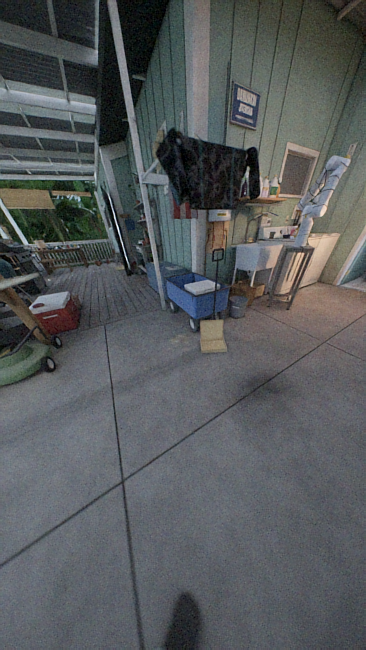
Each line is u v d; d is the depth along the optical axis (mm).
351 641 452
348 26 1743
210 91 1449
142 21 1400
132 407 1090
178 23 1325
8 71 1831
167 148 849
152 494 724
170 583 539
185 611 492
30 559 592
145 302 2719
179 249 2701
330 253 2818
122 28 1389
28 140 3122
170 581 542
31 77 1940
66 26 1498
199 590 526
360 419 955
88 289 3536
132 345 1693
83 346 1719
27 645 467
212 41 1300
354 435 885
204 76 1370
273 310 2233
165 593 524
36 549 611
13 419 1057
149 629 478
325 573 541
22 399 1186
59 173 4843
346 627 468
